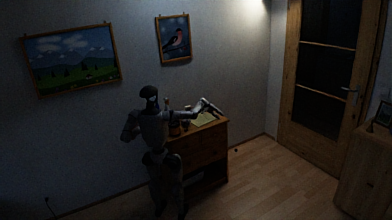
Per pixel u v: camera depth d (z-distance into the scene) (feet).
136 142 7.253
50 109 5.618
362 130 5.200
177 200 6.226
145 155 5.882
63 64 5.394
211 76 7.863
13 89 5.011
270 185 7.519
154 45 6.468
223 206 6.884
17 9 4.515
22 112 5.279
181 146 6.254
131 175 7.586
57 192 6.432
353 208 5.620
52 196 6.388
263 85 9.366
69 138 6.120
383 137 4.826
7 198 5.682
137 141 7.259
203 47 7.306
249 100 9.247
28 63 4.956
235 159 8.967
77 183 6.678
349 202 5.709
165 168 7.212
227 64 8.038
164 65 6.835
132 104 6.743
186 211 6.734
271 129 10.002
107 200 7.400
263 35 8.432
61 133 5.962
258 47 8.509
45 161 5.966
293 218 6.208
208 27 7.149
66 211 6.784
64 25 5.152
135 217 6.706
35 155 5.772
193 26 6.877
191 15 6.721
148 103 5.166
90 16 5.380
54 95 5.500
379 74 5.454
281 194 7.102
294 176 7.792
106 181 7.174
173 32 6.571
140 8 5.923
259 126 10.158
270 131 10.098
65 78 5.527
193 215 6.657
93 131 6.413
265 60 8.930
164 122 5.198
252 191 7.349
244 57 8.327
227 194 7.325
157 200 6.513
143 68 6.537
